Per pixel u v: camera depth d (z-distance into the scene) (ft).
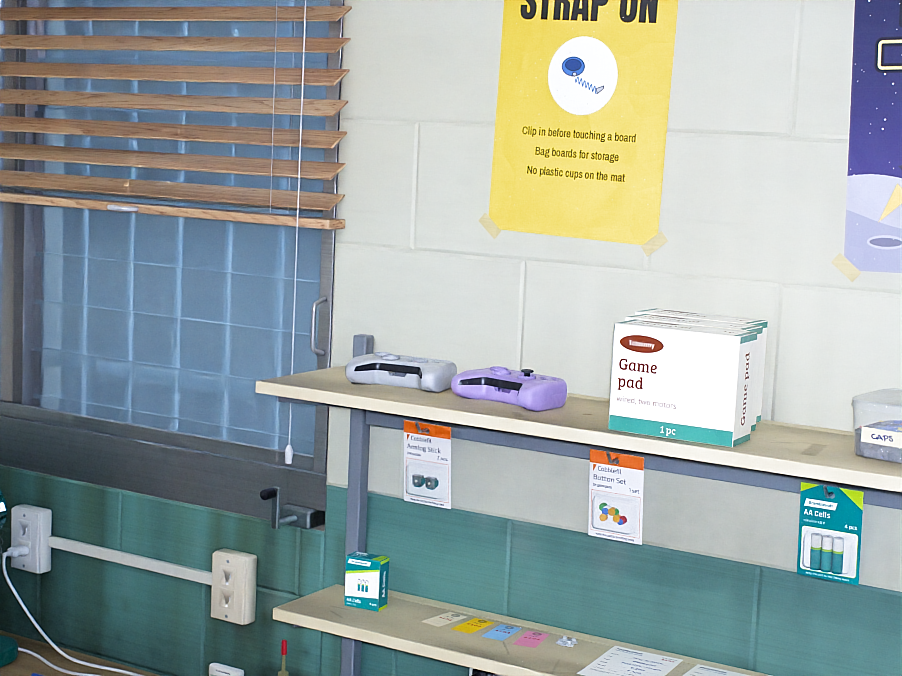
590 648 7.467
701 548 7.365
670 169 7.285
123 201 8.979
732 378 6.383
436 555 8.138
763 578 7.219
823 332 6.973
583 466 7.650
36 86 9.763
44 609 9.666
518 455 7.833
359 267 8.235
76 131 8.990
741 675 7.177
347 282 8.283
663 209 7.321
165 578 9.128
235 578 8.678
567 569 7.745
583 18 7.441
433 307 8.019
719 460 6.349
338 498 8.433
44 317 9.891
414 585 8.226
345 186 8.240
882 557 6.921
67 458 9.472
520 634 7.630
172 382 9.384
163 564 9.052
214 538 8.908
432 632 7.598
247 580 8.670
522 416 6.908
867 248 6.834
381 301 8.181
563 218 7.587
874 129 6.778
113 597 9.356
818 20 6.868
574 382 7.638
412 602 8.071
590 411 7.123
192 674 9.081
